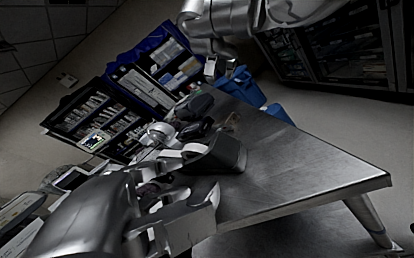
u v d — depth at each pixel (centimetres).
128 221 8.5
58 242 5.5
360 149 78.3
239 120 30.0
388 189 59.9
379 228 19.6
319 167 12.6
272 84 232.3
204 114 50.3
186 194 18.3
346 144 85.0
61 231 6.0
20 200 109.8
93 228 6.2
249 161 18.5
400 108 82.7
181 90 314.3
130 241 7.0
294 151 15.5
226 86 172.0
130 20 250.6
